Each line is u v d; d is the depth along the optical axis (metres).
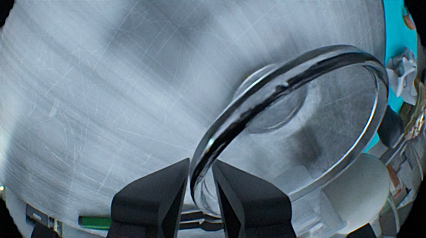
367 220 0.227
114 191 0.240
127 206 0.064
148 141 0.191
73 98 0.139
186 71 0.151
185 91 0.163
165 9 0.116
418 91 0.234
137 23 0.117
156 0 0.110
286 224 0.064
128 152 0.195
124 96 0.152
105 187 0.230
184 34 0.131
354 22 0.148
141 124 0.175
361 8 0.136
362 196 0.241
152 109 0.167
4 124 0.121
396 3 0.121
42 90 0.123
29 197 0.222
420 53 0.222
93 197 0.243
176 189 0.095
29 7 0.073
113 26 0.114
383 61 0.197
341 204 0.269
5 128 0.125
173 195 0.089
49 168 0.184
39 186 0.204
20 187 0.198
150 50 0.133
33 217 1.110
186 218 0.317
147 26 0.121
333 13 0.139
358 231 0.052
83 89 0.137
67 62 0.118
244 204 0.067
